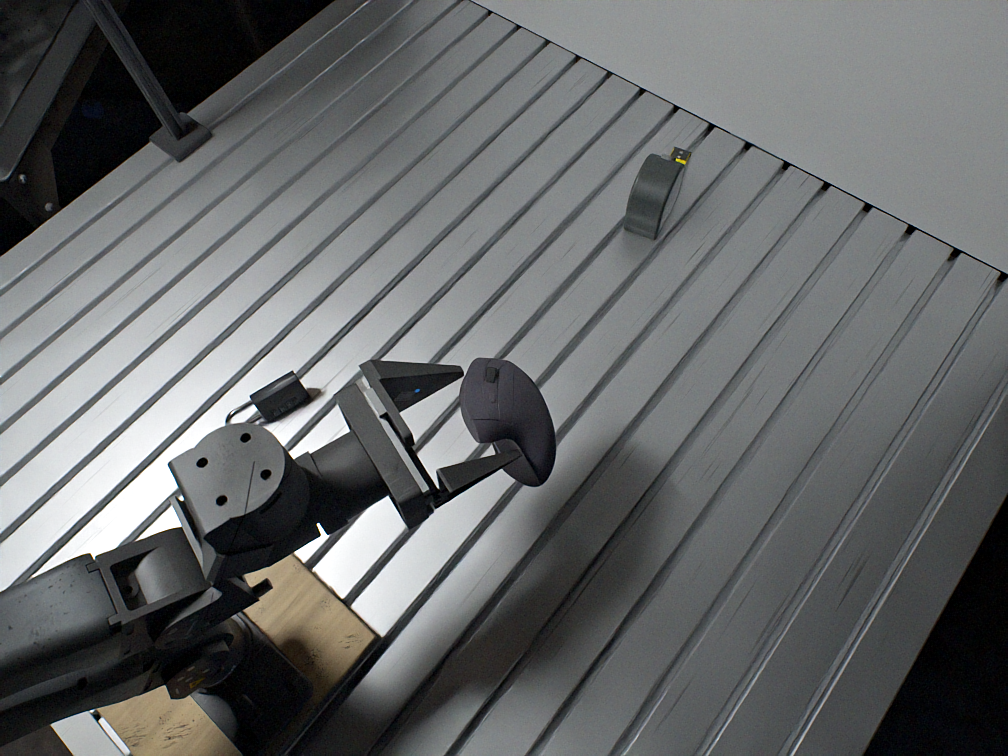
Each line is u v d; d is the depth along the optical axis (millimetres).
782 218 837
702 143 897
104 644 423
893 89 718
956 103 686
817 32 727
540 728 615
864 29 693
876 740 1322
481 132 929
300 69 1005
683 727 608
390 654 649
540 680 632
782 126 841
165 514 723
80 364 819
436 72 985
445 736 617
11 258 886
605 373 763
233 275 855
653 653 635
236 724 607
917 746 1313
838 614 640
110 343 820
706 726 607
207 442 426
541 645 645
